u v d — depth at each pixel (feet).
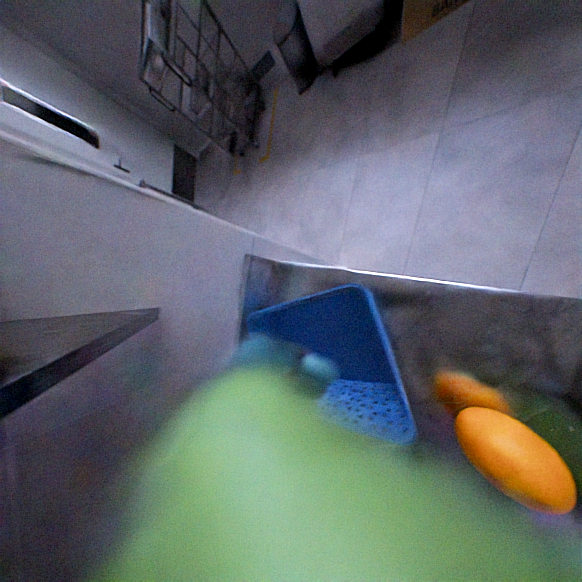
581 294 1.894
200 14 3.570
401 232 3.028
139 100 6.583
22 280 0.498
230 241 1.082
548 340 0.549
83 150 6.085
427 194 2.785
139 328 0.665
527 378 0.576
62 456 0.647
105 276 0.641
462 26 2.513
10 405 0.302
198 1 3.751
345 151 3.718
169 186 8.463
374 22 2.820
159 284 0.798
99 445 0.737
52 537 0.673
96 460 0.739
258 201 5.775
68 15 4.368
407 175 2.967
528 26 2.125
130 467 0.864
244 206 6.339
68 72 5.518
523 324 0.581
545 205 2.046
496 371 0.621
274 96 5.231
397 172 3.067
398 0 3.052
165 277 0.813
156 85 5.858
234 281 1.182
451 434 0.701
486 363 0.637
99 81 6.058
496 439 0.498
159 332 0.843
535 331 0.565
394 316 0.837
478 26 2.406
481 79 2.388
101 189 0.587
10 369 0.324
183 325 0.939
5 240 0.463
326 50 3.270
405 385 0.807
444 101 2.646
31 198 0.482
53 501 0.653
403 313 0.812
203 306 1.019
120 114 6.630
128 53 5.013
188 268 0.896
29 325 0.479
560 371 0.535
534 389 0.567
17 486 0.572
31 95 5.093
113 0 3.958
